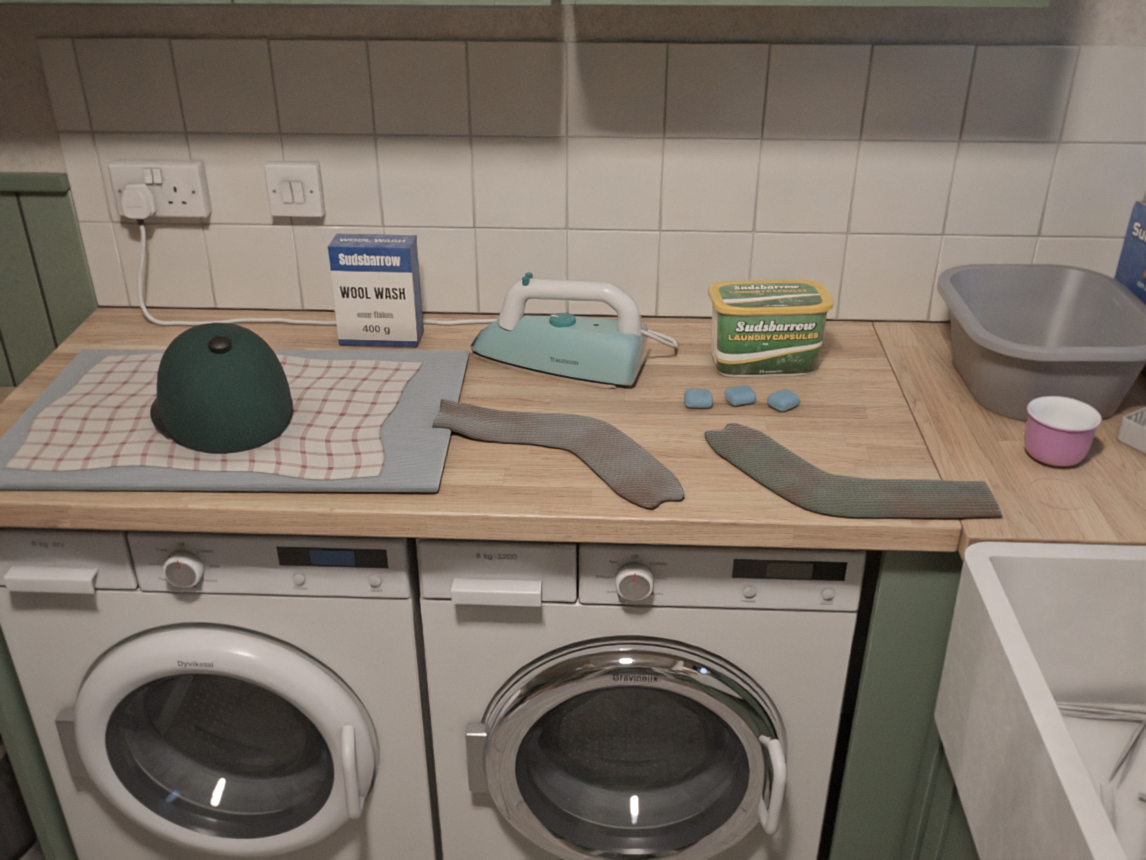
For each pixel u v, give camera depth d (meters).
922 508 1.392
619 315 1.669
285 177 1.794
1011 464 1.497
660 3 1.390
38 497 1.431
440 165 1.797
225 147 1.799
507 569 1.505
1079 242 1.812
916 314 1.889
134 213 1.797
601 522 1.394
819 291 1.711
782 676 1.583
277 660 1.573
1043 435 1.463
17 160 1.836
